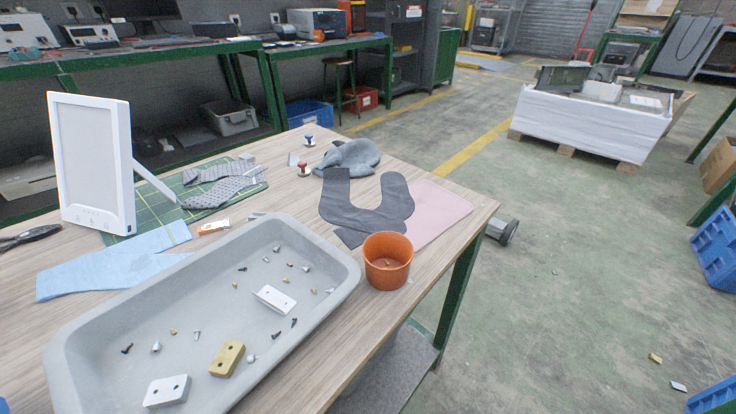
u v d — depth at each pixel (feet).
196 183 2.104
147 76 7.046
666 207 6.451
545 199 6.614
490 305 4.343
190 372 1.082
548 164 7.979
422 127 9.970
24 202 5.005
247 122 7.600
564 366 3.647
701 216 5.744
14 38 4.705
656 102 7.722
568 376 3.552
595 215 6.168
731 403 1.845
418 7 10.898
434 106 11.819
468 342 3.877
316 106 10.019
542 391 3.412
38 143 6.128
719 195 5.428
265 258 1.527
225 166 2.308
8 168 5.352
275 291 1.373
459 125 10.186
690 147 9.077
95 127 1.543
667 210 6.361
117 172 1.544
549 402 3.321
